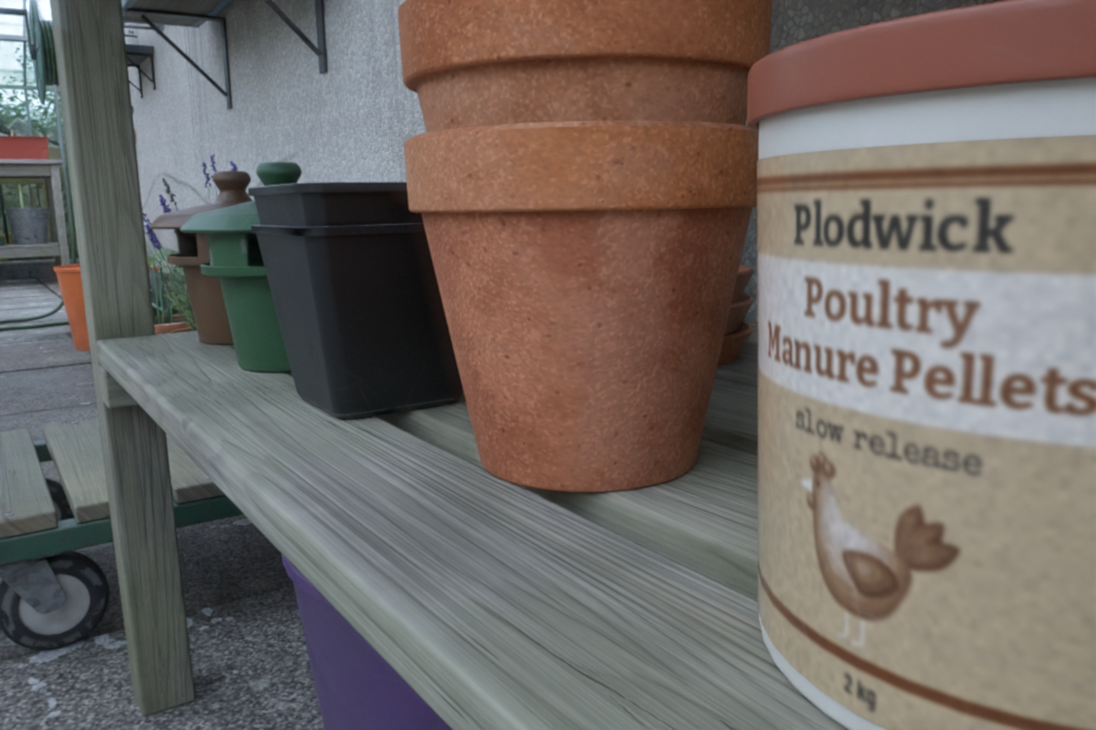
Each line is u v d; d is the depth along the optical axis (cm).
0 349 273.9
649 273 26.8
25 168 504.2
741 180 27.2
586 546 24.9
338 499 29.3
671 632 19.8
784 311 16.2
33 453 98.6
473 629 20.2
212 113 212.3
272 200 40.1
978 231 12.5
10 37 538.6
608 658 18.8
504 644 19.4
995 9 11.7
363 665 47.4
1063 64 11.3
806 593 16.4
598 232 26.0
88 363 247.7
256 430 38.5
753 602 21.2
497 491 29.8
